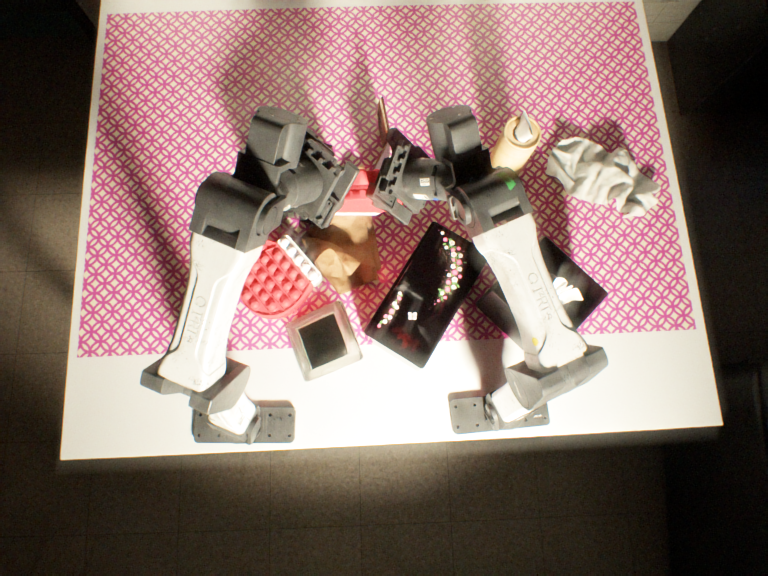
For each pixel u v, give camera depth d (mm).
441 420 1015
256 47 1192
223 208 508
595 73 1198
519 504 1691
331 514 1671
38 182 1903
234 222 510
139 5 1212
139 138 1134
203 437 987
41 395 1732
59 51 2028
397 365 1037
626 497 1703
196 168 1121
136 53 1181
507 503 1691
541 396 582
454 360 1042
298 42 1198
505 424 866
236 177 555
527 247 578
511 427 949
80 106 1976
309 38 1201
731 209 1944
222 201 508
